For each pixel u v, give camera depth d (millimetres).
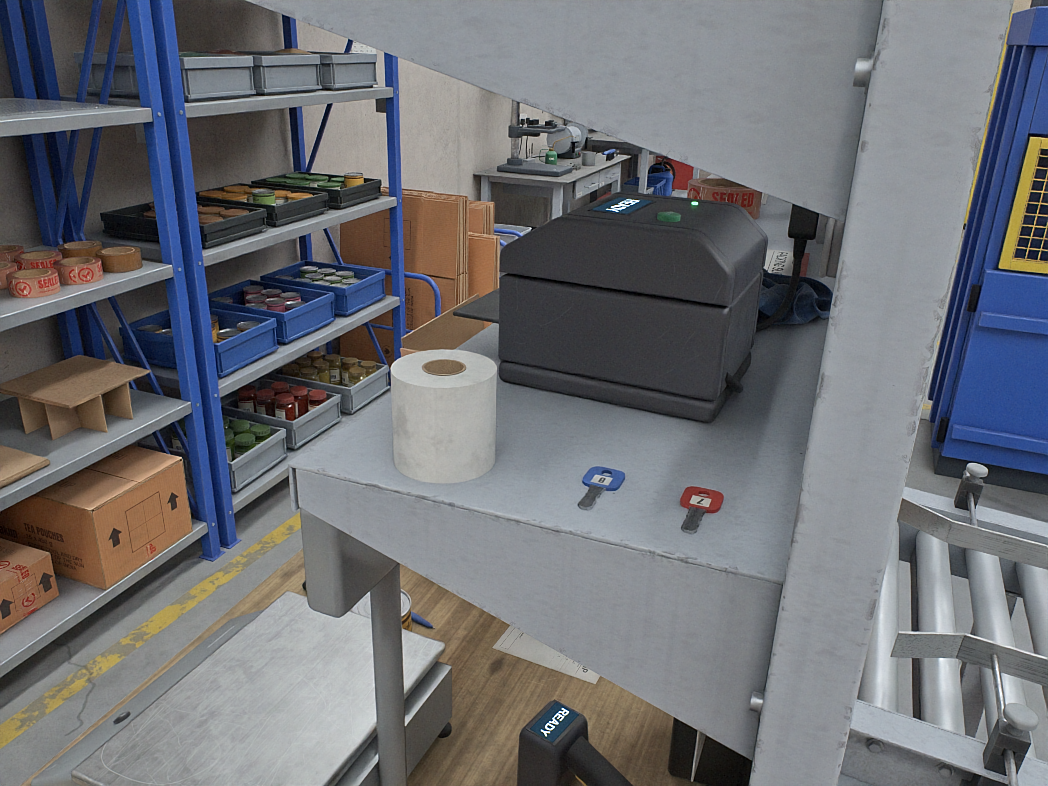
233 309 3072
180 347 2503
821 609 380
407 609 1066
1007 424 3265
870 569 365
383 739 829
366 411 604
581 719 912
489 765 960
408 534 513
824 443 353
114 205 2827
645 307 587
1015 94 2951
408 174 4561
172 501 2567
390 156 3415
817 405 349
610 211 613
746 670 456
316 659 959
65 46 2563
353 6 409
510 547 487
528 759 896
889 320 326
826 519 364
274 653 966
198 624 2479
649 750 987
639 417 608
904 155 305
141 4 2154
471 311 681
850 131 347
